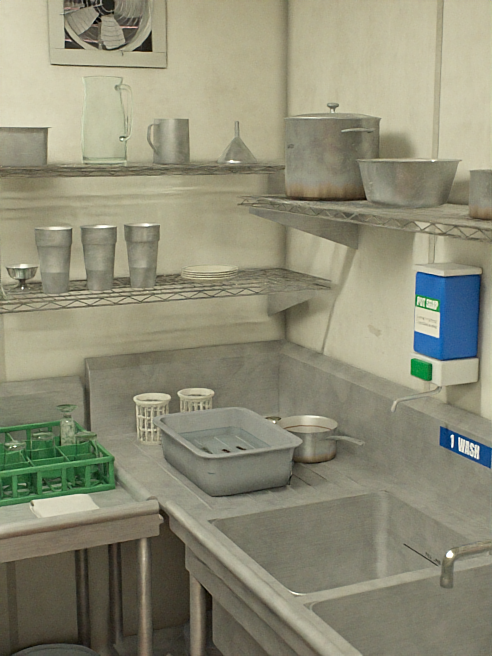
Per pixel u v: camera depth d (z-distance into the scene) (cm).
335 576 257.4
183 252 310.5
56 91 285.4
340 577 258.1
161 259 307.8
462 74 236.1
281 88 314.9
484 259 234.3
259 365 323.7
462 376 237.5
